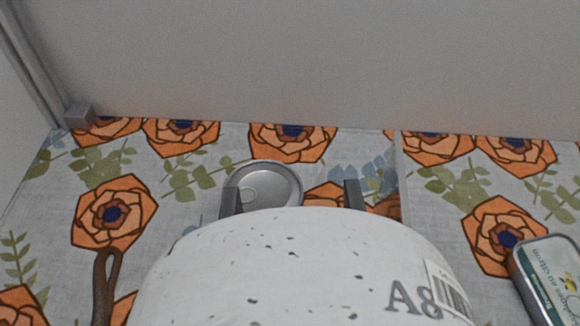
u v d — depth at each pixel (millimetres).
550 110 468
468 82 448
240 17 408
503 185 463
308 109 503
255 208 404
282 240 74
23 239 420
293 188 419
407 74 448
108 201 452
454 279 78
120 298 380
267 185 421
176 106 516
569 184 463
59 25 427
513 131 502
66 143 510
